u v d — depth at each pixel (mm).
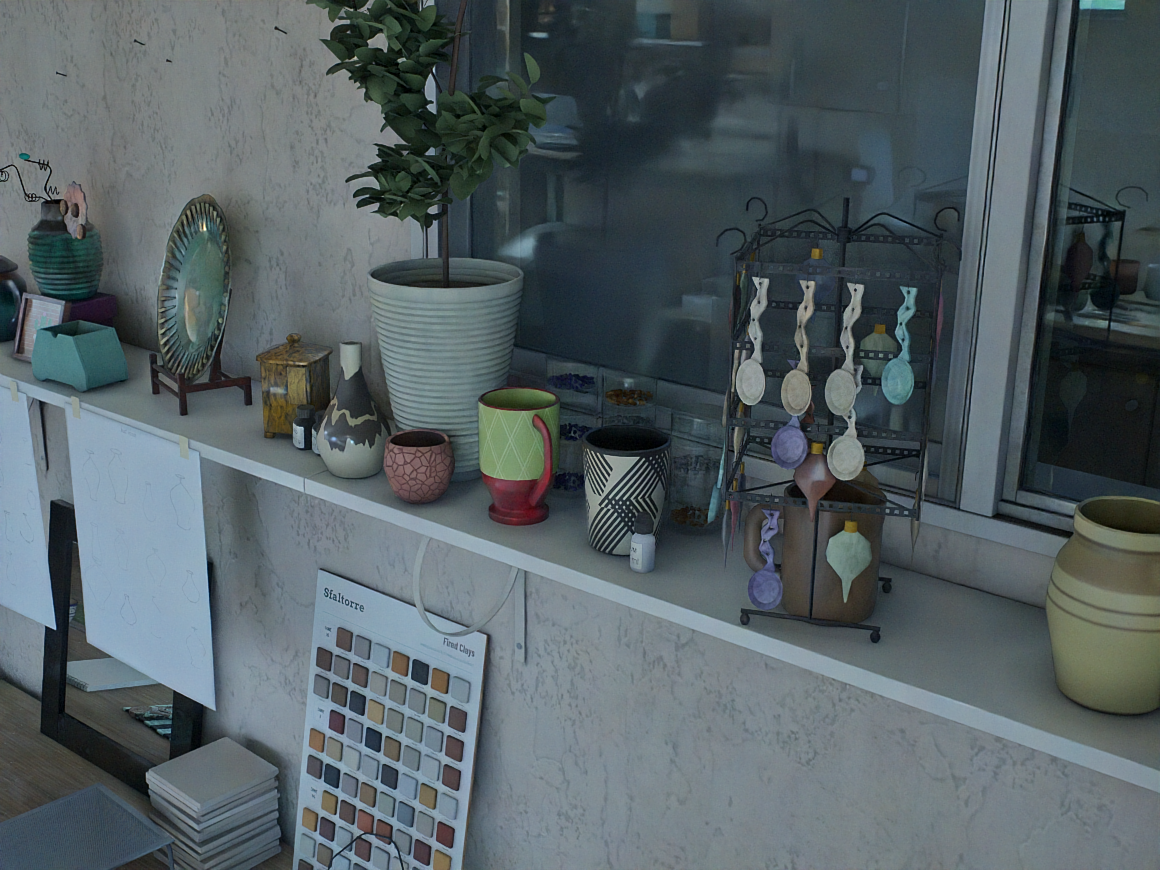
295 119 1933
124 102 2168
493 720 1959
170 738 2376
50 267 2159
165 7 2055
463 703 1952
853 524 1271
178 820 2200
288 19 1895
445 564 1947
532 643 1876
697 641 1695
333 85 1872
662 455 1480
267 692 2290
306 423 1808
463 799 1966
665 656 1732
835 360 1316
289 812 2328
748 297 1360
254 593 2247
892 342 1385
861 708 1569
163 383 2004
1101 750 1147
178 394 1942
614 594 1443
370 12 1603
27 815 2140
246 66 1971
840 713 1589
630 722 1795
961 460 1418
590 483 1496
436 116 1620
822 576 1334
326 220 1940
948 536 1453
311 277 1988
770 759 1668
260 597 2240
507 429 1541
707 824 1752
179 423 1915
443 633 1754
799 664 1316
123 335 2315
